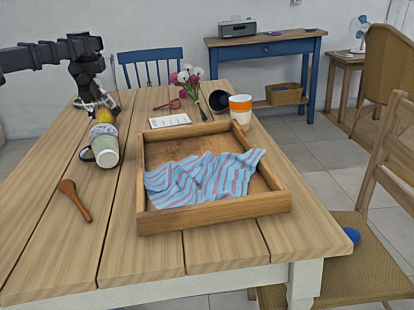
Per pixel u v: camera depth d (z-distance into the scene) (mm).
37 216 763
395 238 1665
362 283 898
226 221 687
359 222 1110
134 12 2775
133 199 792
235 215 684
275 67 3064
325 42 3000
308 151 2534
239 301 1400
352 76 3160
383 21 2933
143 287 680
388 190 1028
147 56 2069
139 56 2062
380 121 2926
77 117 1352
